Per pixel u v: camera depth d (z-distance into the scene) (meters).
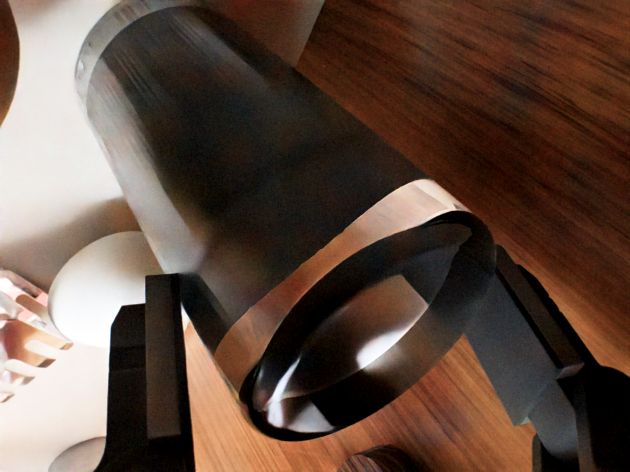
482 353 0.119
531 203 0.134
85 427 0.279
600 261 0.121
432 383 0.157
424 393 0.159
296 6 0.189
